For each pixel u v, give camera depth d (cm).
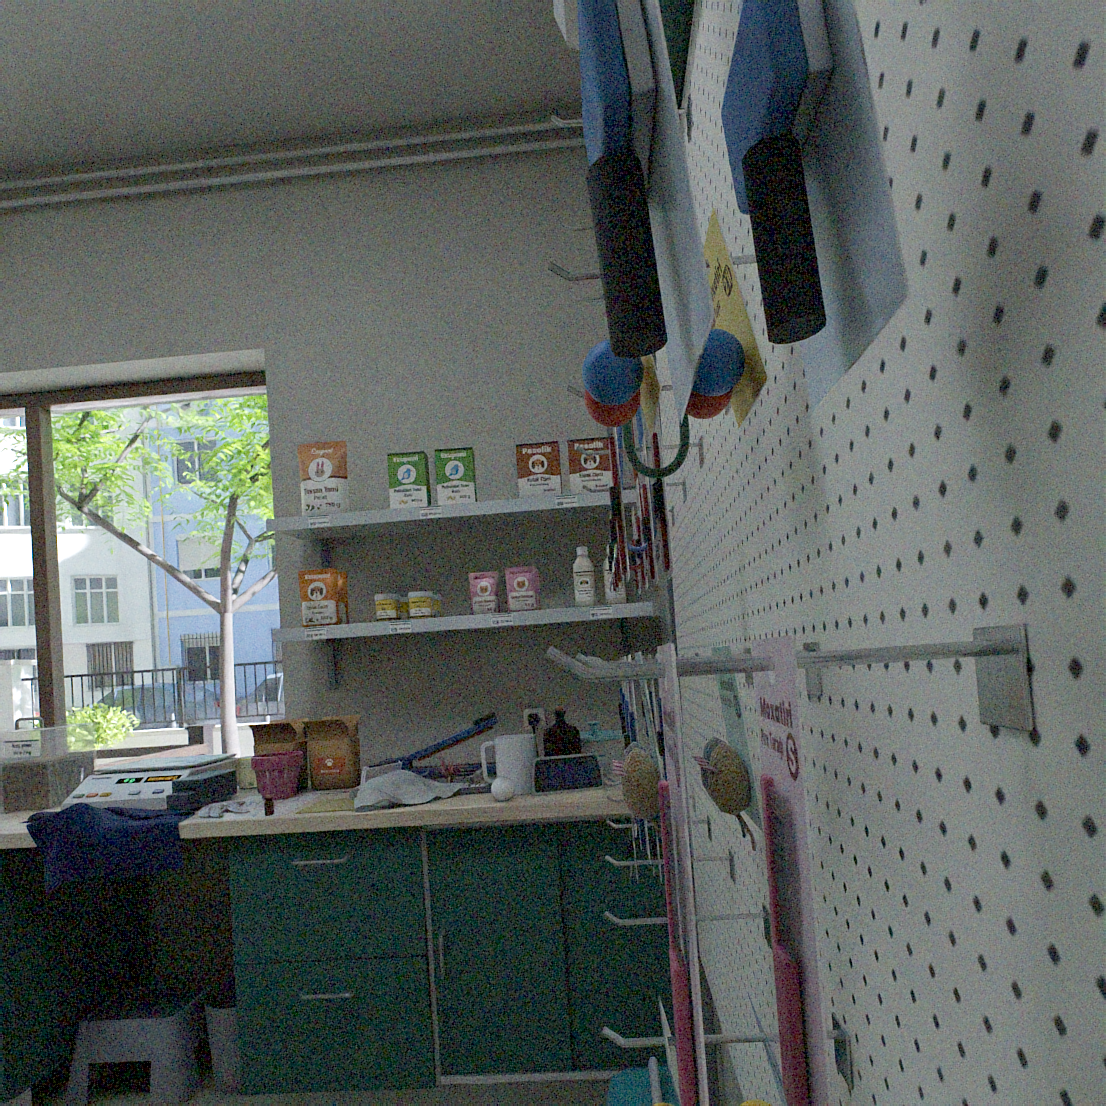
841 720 44.6
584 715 232.2
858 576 39.8
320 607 213.4
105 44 203.4
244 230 243.2
